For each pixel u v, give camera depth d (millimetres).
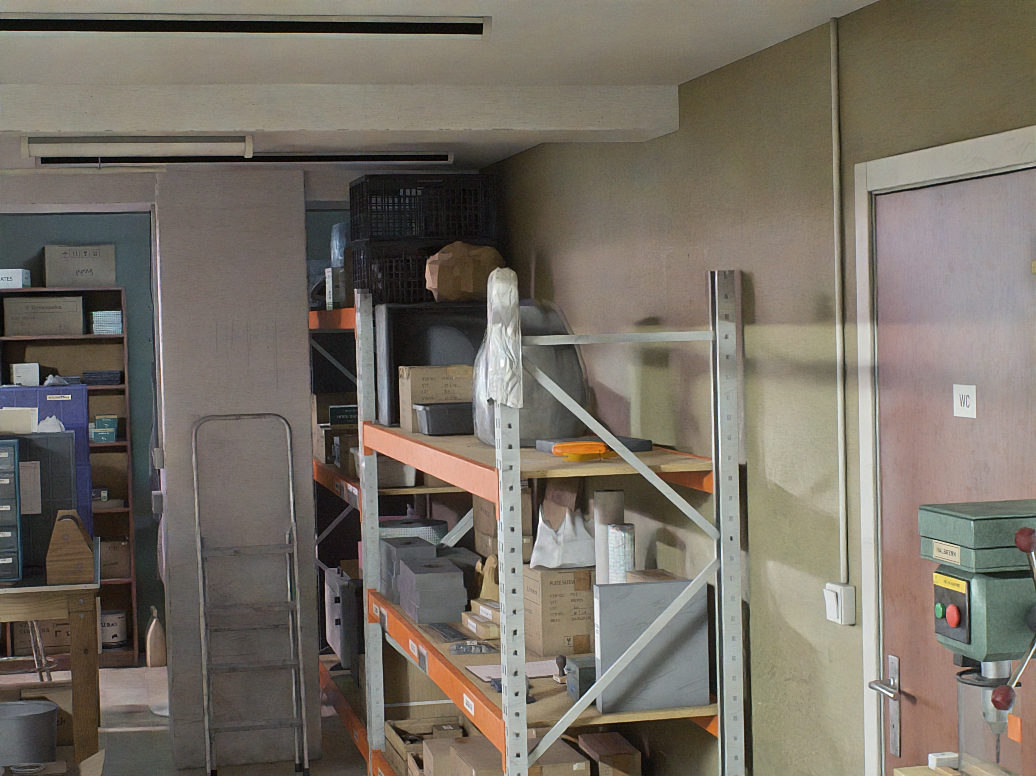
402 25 3736
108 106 4666
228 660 7434
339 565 9083
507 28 3942
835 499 4011
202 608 7221
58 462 7340
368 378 6790
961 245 3388
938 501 3518
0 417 7327
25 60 4219
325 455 8266
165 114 4697
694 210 4893
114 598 10031
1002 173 3261
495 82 4837
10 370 9654
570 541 6086
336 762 7472
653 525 5358
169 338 7342
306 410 7471
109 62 4288
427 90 4844
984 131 3280
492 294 4386
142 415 10057
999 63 3217
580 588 5392
